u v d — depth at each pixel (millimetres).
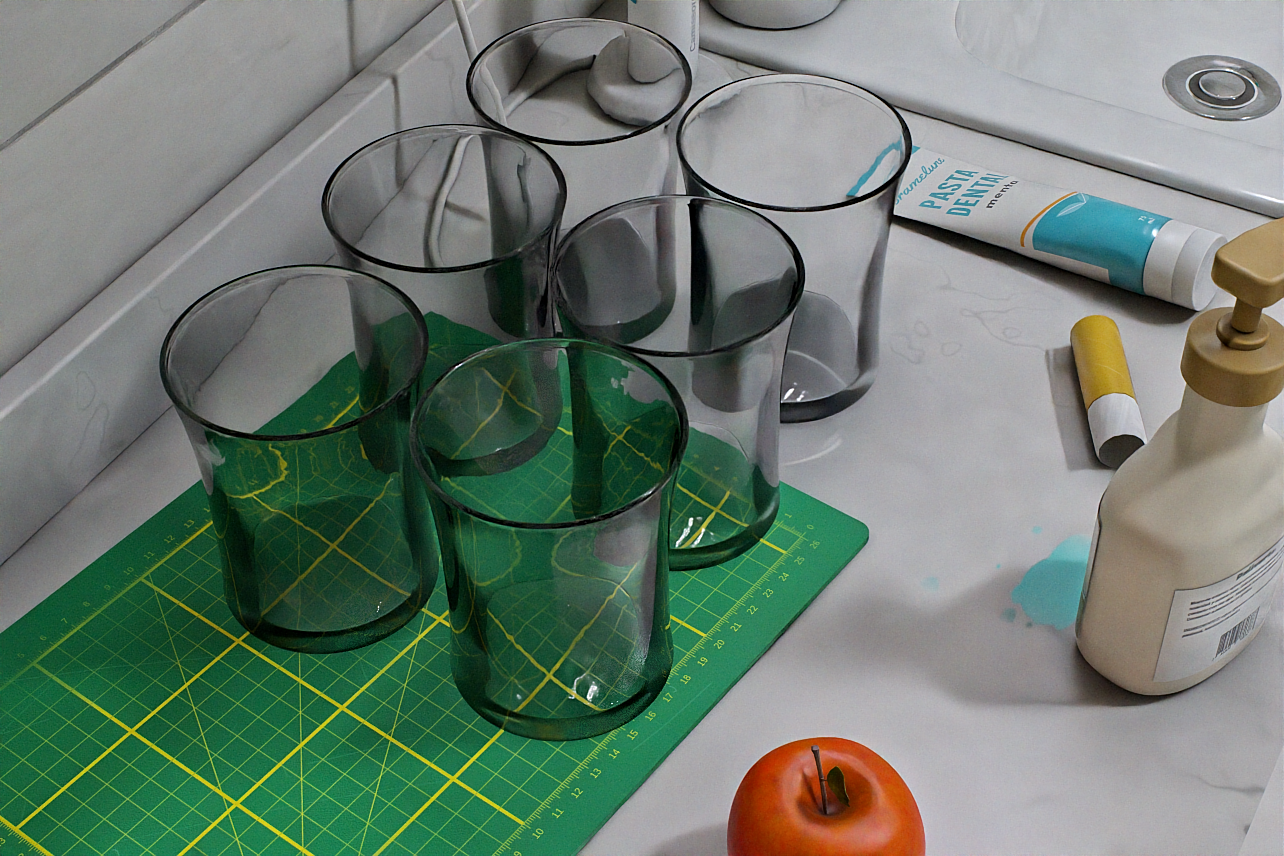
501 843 656
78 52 722
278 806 667
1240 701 699
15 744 687
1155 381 820
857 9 1012
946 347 836
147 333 783
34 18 697
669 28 923
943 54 981
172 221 803
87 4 718
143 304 775
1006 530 760
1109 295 860
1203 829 661
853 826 597
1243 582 672
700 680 704
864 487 777
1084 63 1199
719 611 727
